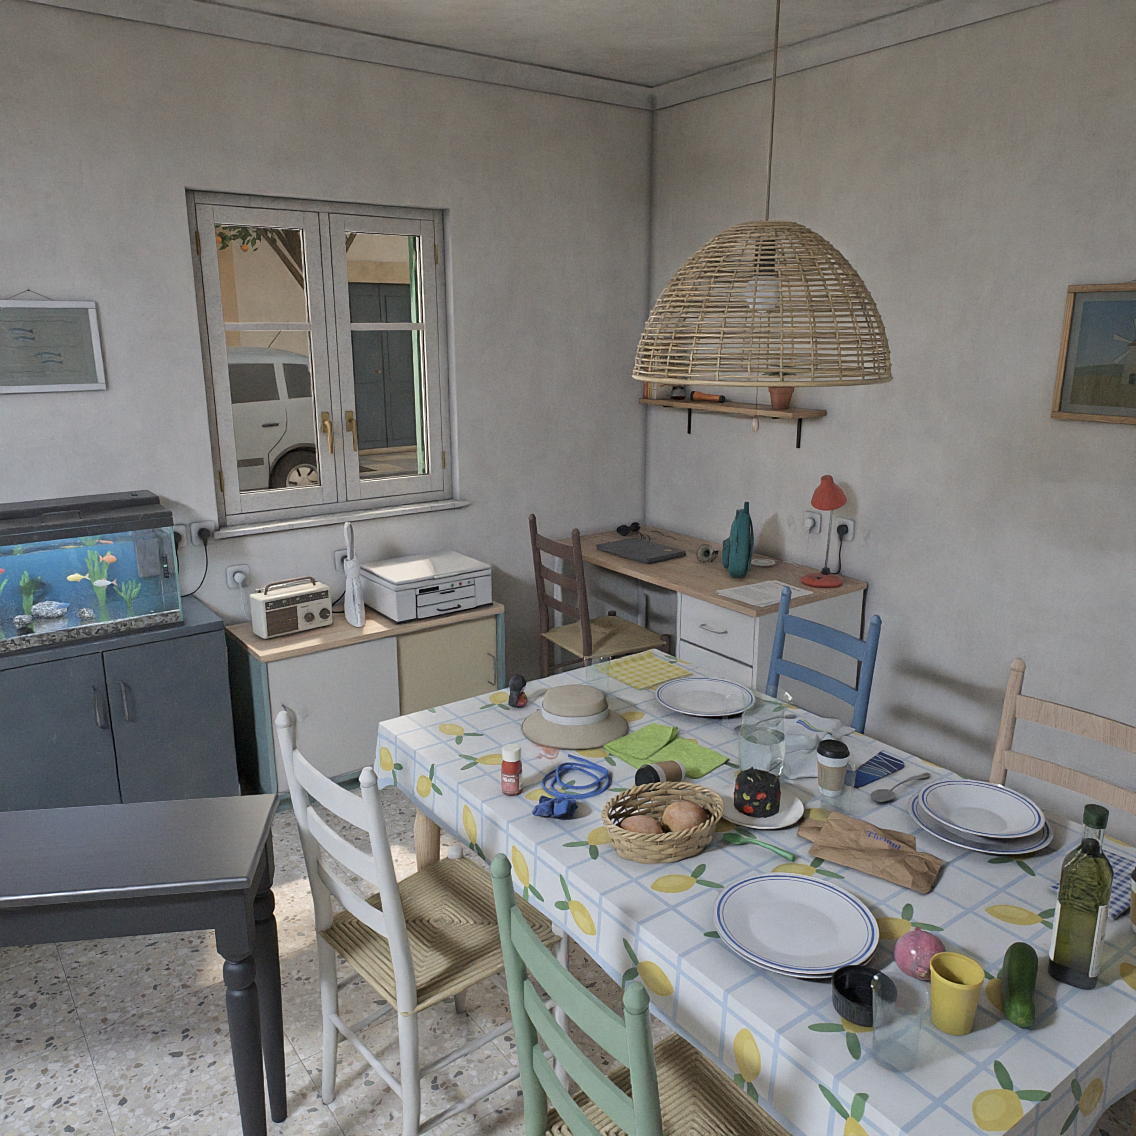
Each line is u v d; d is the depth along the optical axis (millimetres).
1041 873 1690
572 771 2068
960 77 3041
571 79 3868
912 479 3396
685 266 1677
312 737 3363
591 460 4371
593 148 4035
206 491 3363
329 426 3589
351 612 3480
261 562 3535
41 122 2860
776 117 3645
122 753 3000
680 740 2207
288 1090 2169
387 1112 2107
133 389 3156
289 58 3239
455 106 3628
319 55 3295
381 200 3529
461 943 1974
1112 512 2859
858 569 3647
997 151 2979
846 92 3382
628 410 4442
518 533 4209
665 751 2155
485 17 3142
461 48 3496
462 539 4040
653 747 2168
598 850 1760
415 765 2175
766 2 3003
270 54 3200
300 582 3462
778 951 1458
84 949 2656
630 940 1566
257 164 3245
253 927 1757
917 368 3314
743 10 3078
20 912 1648
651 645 3821
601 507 4464
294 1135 2050
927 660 3459
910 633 3500
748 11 3088
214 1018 2392
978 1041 1298
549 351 4110
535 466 4190
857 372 1841
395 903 1721
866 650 2513
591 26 3238
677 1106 1571
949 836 1779
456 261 3760
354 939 1990
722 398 3974
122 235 3046
